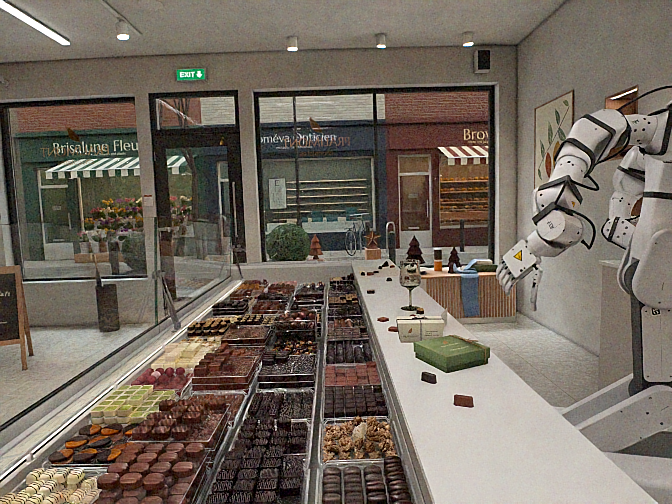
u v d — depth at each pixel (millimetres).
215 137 4906
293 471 771
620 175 1665
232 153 4927
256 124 5000
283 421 1007
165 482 745
